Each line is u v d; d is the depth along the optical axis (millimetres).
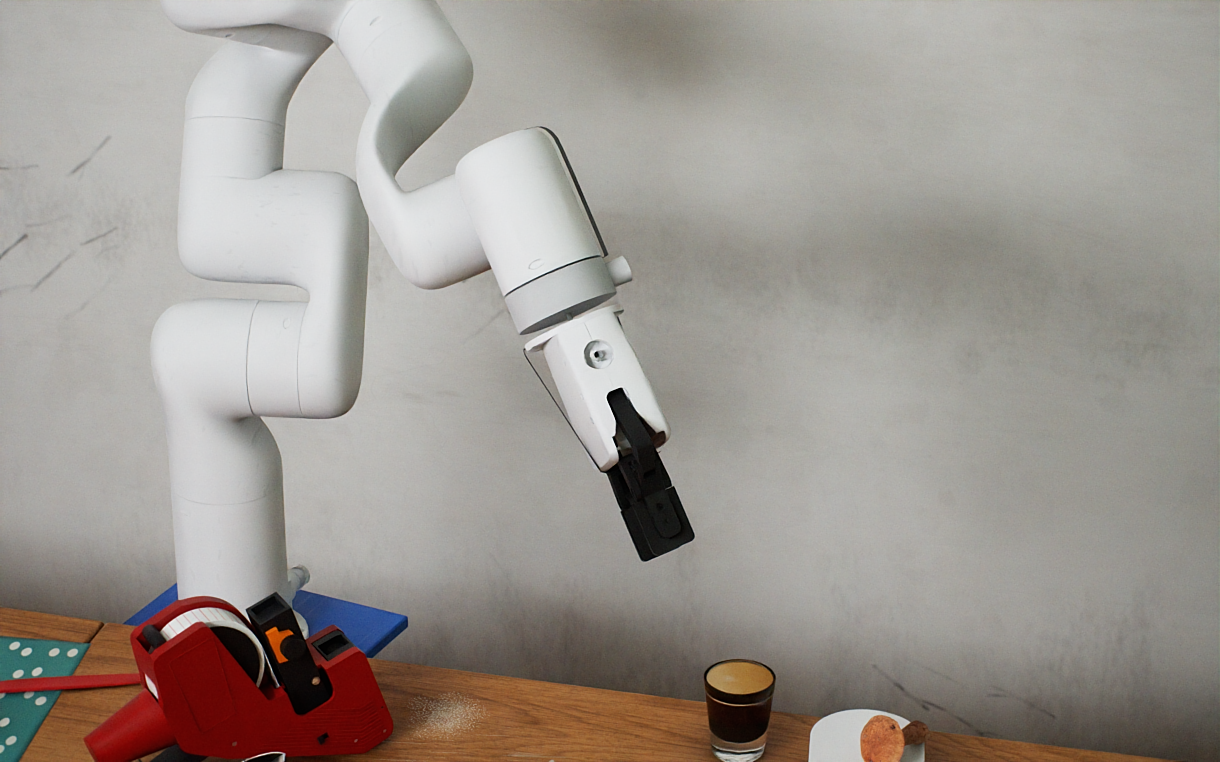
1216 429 2869
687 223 2925
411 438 3101
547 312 2027
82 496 3237
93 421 3194
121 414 3181
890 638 3053
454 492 3114
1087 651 3001
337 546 3178
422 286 2120
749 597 3075
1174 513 2916
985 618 3016
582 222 2051
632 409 2003
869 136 2840
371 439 3114
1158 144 2769
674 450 3029
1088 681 3015
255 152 2363
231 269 2363
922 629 3039
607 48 2872
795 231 2899
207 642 1947
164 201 3063
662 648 3127
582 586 3121
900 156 2840
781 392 2972
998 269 2861
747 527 3043
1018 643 3018
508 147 2035
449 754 2046
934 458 2959
